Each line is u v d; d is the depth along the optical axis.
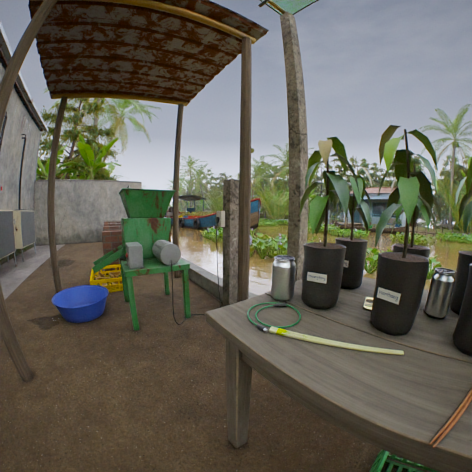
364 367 0.243
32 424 0.286
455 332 0.224
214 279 1.984
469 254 0.313
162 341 1.133
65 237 4.357
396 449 0.128
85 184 4.599
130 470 0.301
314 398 0.213
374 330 0.341
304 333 0.364
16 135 2.219
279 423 0.582
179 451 0.432
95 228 4.895
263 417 0.618
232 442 0.481
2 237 1.633
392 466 0.251
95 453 0.316
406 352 0.251
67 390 0.558
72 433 0.354
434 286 0.340
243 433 0.475
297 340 0.341
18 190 2.721
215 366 0.946
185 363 0.951
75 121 7.082
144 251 1.517
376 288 0.356
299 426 0.556
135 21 0.833
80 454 0.282
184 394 0.729
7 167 2.109
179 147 2.295
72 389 0.577
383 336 0.314
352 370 0.242
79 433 0.370
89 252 3.589
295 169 0.981
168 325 1.335
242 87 1.206
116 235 2.385
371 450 0.359
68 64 0.994
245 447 0.473
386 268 0.327
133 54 1.197
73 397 0.535
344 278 0.585
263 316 0.442
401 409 0.143
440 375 0.168
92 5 0.538
